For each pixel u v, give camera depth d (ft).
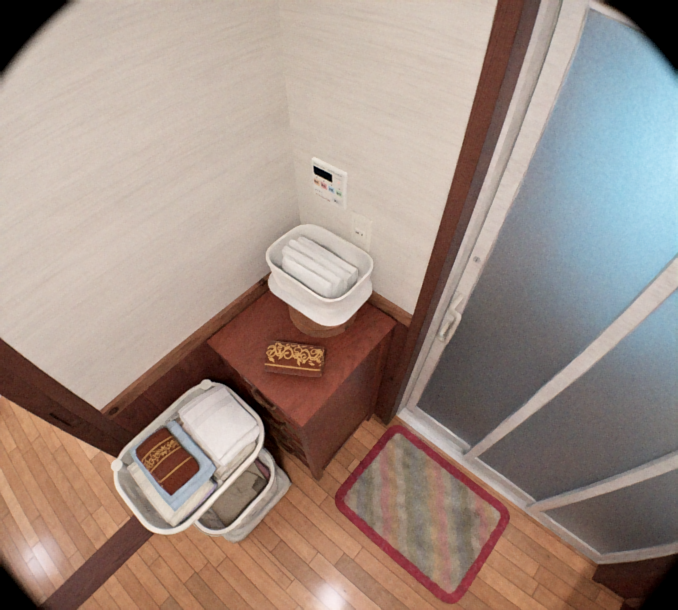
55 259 2.162
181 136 2.401
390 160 2.669
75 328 2.546
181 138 2.410
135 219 2.481
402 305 3.784
